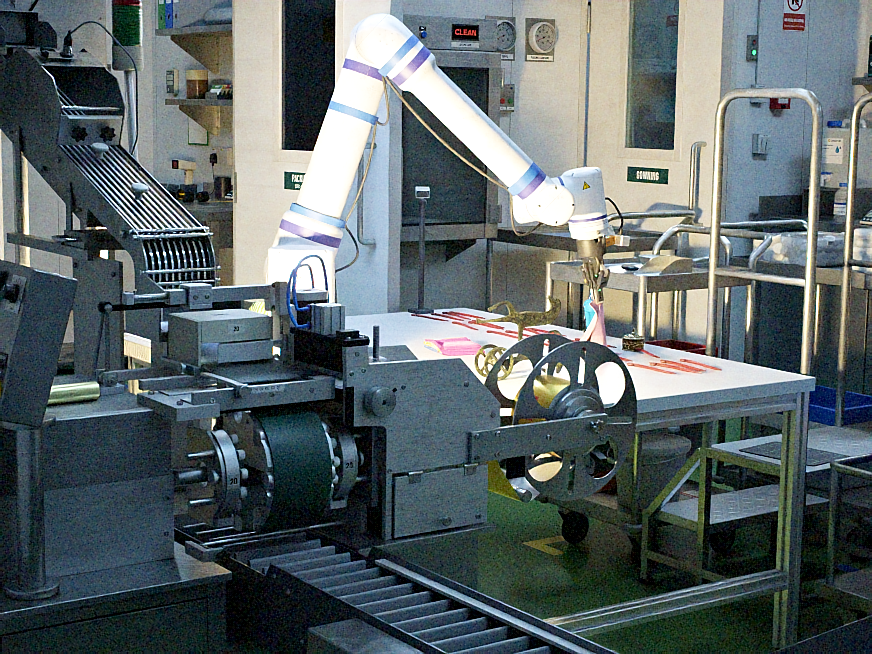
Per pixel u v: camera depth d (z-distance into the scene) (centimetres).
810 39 708.2
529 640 203.9
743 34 683.6
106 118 292.5
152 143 852.5
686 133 583.5
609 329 632.9
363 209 492.1
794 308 681.1
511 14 609.8
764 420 501.7
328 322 244.5
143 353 415.1
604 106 627.0
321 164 381.8
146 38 842.9
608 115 625.0
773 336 692.3
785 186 710.9
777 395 371.1
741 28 682.4
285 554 239.5
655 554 440.6
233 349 248.5
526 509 525.7
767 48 693.2
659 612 359.5
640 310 438.8
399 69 367.7
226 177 772.1
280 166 525.5
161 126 842.5
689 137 582.1
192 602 228.9
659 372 381.6
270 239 533.7
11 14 335.9
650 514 441.1
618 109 618.4
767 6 689.9
